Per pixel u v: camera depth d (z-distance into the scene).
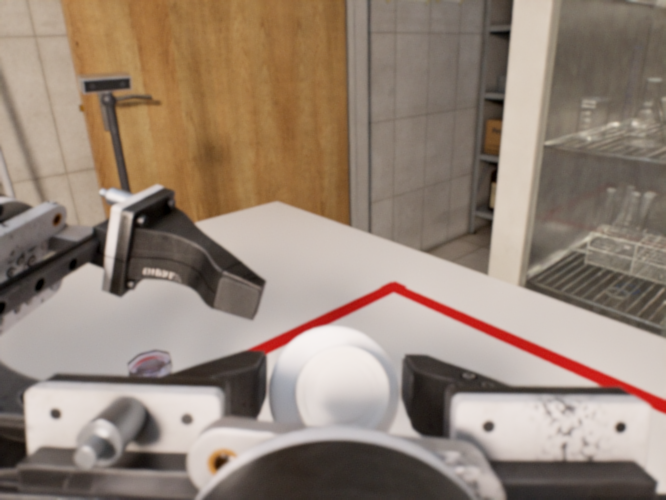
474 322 0.652
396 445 0.073
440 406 0.146
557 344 0.596
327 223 1.056
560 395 0.102
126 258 0.216
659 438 0.444
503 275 0.867
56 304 0.742
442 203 2.774
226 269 0.213
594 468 0.096
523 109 0.753
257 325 0.666
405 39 2.225
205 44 1.473
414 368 0.154
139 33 1.343
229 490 0.066
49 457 0.096
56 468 0.092
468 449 0.083
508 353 0.583
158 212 0.233
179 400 0.099
